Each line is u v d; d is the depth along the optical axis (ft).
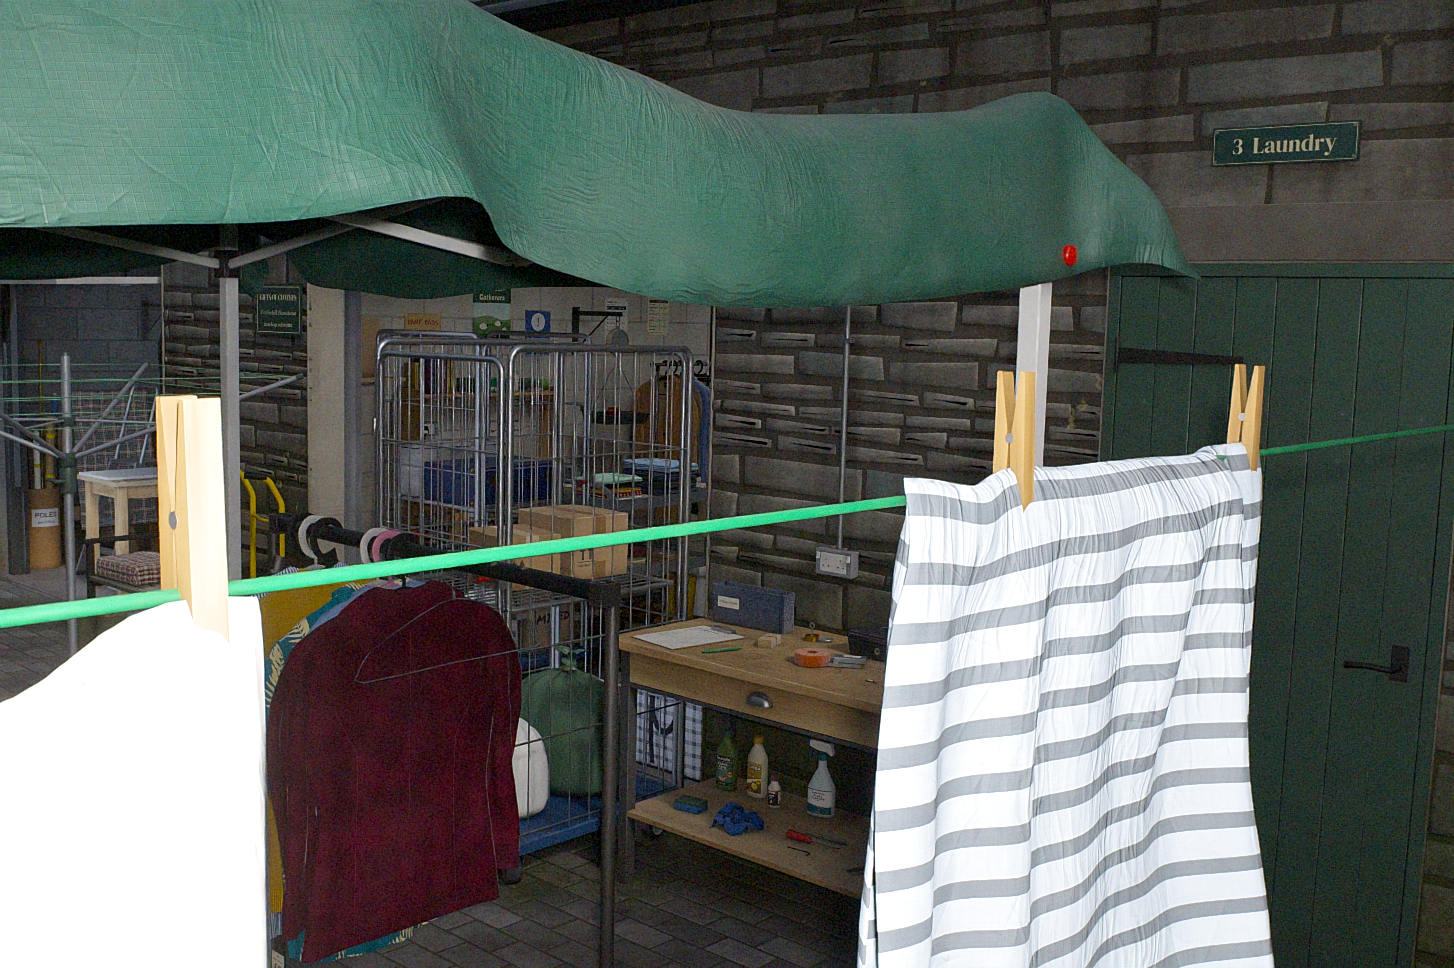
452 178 3.175
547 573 8.012
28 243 9.114
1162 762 2.632
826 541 15.512
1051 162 5.552
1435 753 11.424
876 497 14.990
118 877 1.135
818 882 13.436
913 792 1.987
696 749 18.617
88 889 1.126
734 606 15.708
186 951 1.175
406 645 8.948
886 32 14.514
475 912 14.423
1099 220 5.741
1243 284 12.217
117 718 1.121
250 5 3.002
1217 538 2.615
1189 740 2.649
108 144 2.721
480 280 8.280
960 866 2.176
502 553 1.452
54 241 9.235
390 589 8.860
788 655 14.402
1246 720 2.651
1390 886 11.701
